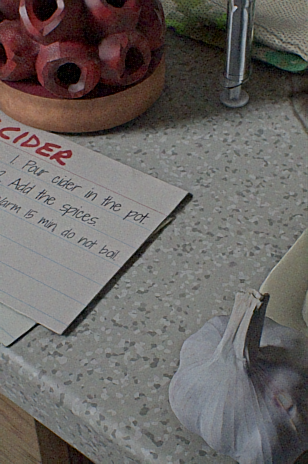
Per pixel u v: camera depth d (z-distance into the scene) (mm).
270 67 522
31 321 395
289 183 456
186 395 333
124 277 414
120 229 431
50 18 448
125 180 454
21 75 466
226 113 494
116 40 457
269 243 428
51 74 454
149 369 380
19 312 398
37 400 388
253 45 521
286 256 401
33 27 449
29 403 396
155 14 474
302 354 334
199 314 399
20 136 477
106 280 410
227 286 410
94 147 475
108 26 455
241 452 328
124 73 463
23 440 473
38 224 434
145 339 390
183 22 545
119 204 443
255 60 526
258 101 501
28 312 397
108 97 467
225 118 491
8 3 469
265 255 423
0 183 453
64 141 474
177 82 512
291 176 459
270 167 464
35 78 475
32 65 463
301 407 323
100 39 460
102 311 401
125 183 453
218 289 409
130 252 421
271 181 457
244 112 494
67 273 413
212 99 502
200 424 334
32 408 397
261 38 514
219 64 524
